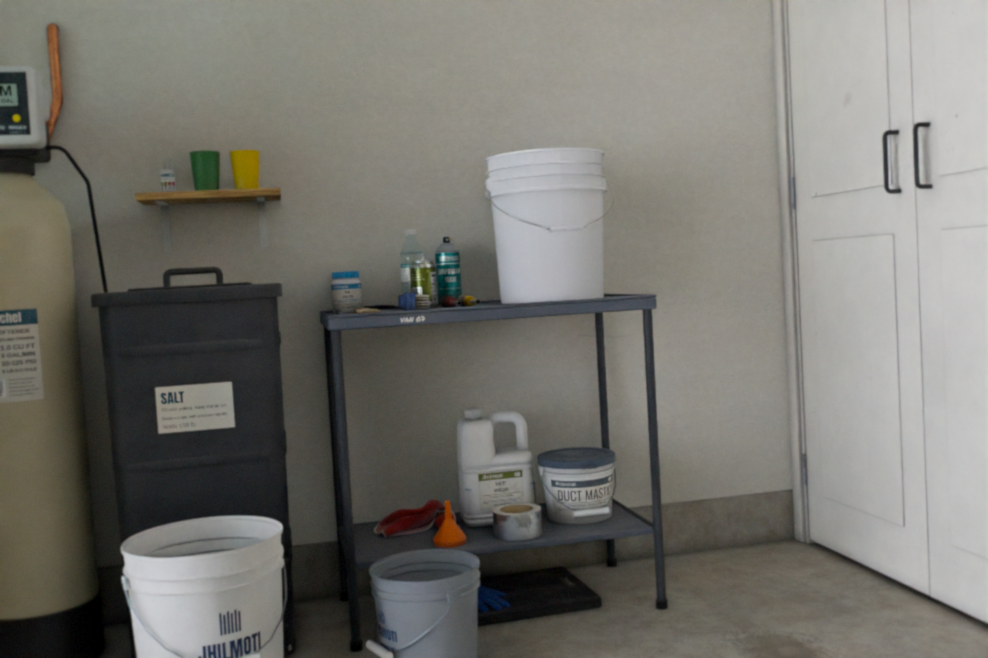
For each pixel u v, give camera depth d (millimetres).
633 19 2738
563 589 2473
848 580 2508
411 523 2464
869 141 2428
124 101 2457
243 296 2123
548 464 2453
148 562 1756
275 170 2543
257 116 2528
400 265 2550
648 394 2354
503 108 2668
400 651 1974
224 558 1764
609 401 2764
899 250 2347
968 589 2186
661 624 2276
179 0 2477
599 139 2730
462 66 2639
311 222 2568
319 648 2248
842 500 2656
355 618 2215
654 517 2369
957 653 2018
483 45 2649
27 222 2134
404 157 2614
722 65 2801
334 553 2607
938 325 2226
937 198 2201
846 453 2621
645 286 2775
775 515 2884
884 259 2401
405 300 2326
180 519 2130
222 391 2135
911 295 2314
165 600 1754
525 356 2706
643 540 2796
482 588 2490
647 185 2765
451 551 2156
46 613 2160
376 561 2098
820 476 2765
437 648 1962
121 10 2448
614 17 2726
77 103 2434
